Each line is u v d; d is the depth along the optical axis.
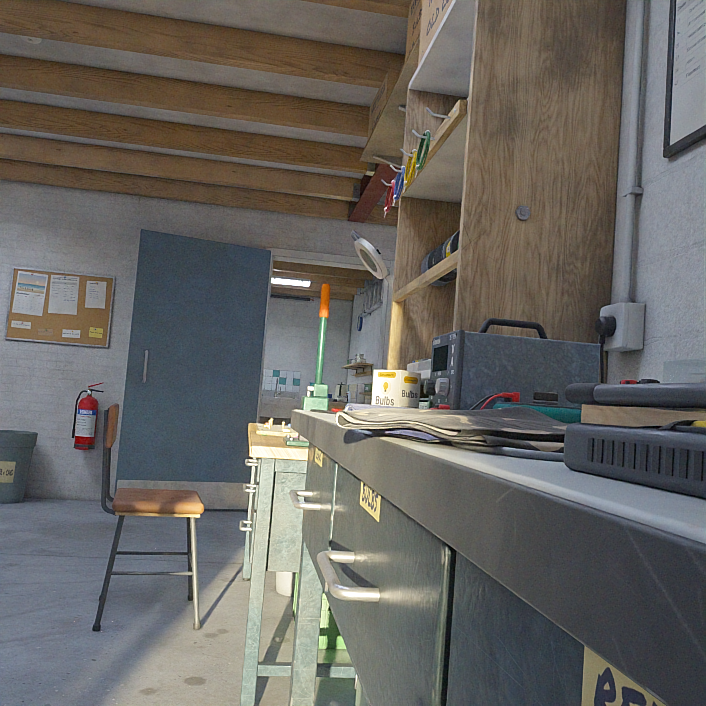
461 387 1.064
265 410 9.224
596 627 0.155
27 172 5.240
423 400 1.631
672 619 0.129
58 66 3.567
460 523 0.255
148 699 1.982
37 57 3.538
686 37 1.187
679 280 1.161
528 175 1.364
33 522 4.295
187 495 2.799
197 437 5.179
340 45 3.173
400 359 1.940
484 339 1.074
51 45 3.399
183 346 5.159
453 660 0.330
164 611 2.777
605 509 0.163
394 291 1.948
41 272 5.270
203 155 4.809
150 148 4.752
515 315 1.343
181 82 3.660
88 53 3.452
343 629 0.647
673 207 1.197
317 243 5.625
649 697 0.176
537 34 1.384
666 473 0.198
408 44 2.401
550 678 0.231
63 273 5.294
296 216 5.611
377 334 7.899
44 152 4.710
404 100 2.607
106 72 3.603
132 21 3.034
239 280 5.348
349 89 3.623
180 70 3.557
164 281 5.117
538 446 0.331
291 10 2.928
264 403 9.227
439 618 0.361
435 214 1.980
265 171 4.936
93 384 5.294
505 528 0.212
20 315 5.229
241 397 5.326
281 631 2.648
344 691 2.143
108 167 4.771
